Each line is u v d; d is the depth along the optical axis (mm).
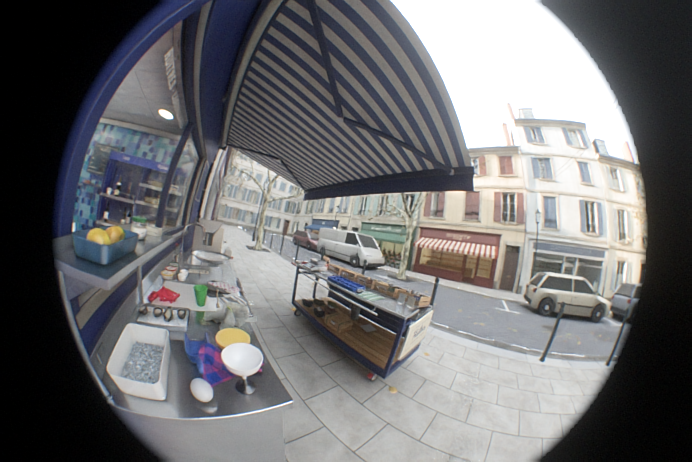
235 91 1133
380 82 925
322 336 2020
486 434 362
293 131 1777
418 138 1353
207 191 2920
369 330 1977
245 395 279
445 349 1902
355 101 1168
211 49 339
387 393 1103
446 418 697
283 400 314
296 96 1234
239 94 1257
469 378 1179
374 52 697
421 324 1419
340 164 2275
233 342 426
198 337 416
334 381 1214
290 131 1792
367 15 440
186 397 158
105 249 83
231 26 308
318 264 2330
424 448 439
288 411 746
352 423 735
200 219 1450
